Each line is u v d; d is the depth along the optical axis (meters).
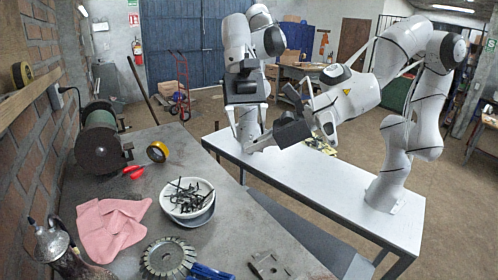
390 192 0.737
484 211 1.611
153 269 0.423
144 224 0.558
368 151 2.720
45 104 0.696
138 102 4.256
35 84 0.360
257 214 0.617
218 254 0.494
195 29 4.433
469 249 1.258
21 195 0.386
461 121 3.173
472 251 1.235
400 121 0.666
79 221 0.521
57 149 0.743
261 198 1.551
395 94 4.245
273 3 5.077
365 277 1.070
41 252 0.208
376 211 0.782
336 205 0.819
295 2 5.443
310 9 5.684
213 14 4.499
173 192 0.631
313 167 1.056
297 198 0.910
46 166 0.588
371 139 3.057
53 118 0.773
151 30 3.911
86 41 2.271
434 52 0.474
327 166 1.067
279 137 0.485
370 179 0.972
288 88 0.467
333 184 0.938
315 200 0.846
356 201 0.837
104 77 3.214
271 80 4.330
